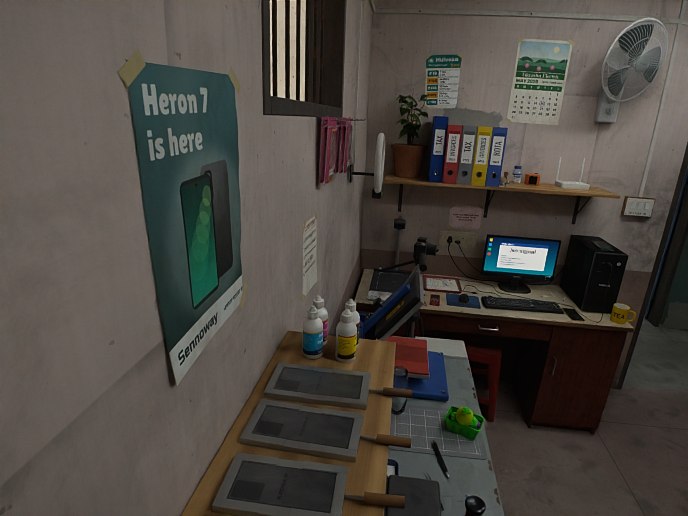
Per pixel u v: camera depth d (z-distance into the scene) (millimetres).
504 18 2258
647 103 2277
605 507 1940
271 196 819
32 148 280
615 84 2090
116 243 378
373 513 552
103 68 339
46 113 288
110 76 349
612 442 2363
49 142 293
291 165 942
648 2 2120
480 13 2258
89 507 363
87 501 360
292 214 987
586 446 2332
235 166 628
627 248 2550
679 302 3701
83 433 351
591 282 2232
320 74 1400
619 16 2154
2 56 250
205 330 572
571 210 2532
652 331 3716
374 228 2764
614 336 2190
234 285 666
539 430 2455
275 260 882
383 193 2680
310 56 1487
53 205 303
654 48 2043
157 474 477
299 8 1065
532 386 2466
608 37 2206
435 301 2339
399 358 1548
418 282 1503
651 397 2777
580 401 2345
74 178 321
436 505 878
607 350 2222
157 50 411
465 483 1125
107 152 355
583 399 2338
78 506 349
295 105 917
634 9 2142
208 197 549
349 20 1560
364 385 806
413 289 1445
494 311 2277
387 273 2747
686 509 1921
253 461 615
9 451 278
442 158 2280
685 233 3500
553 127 2399
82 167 328
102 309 366
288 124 890
